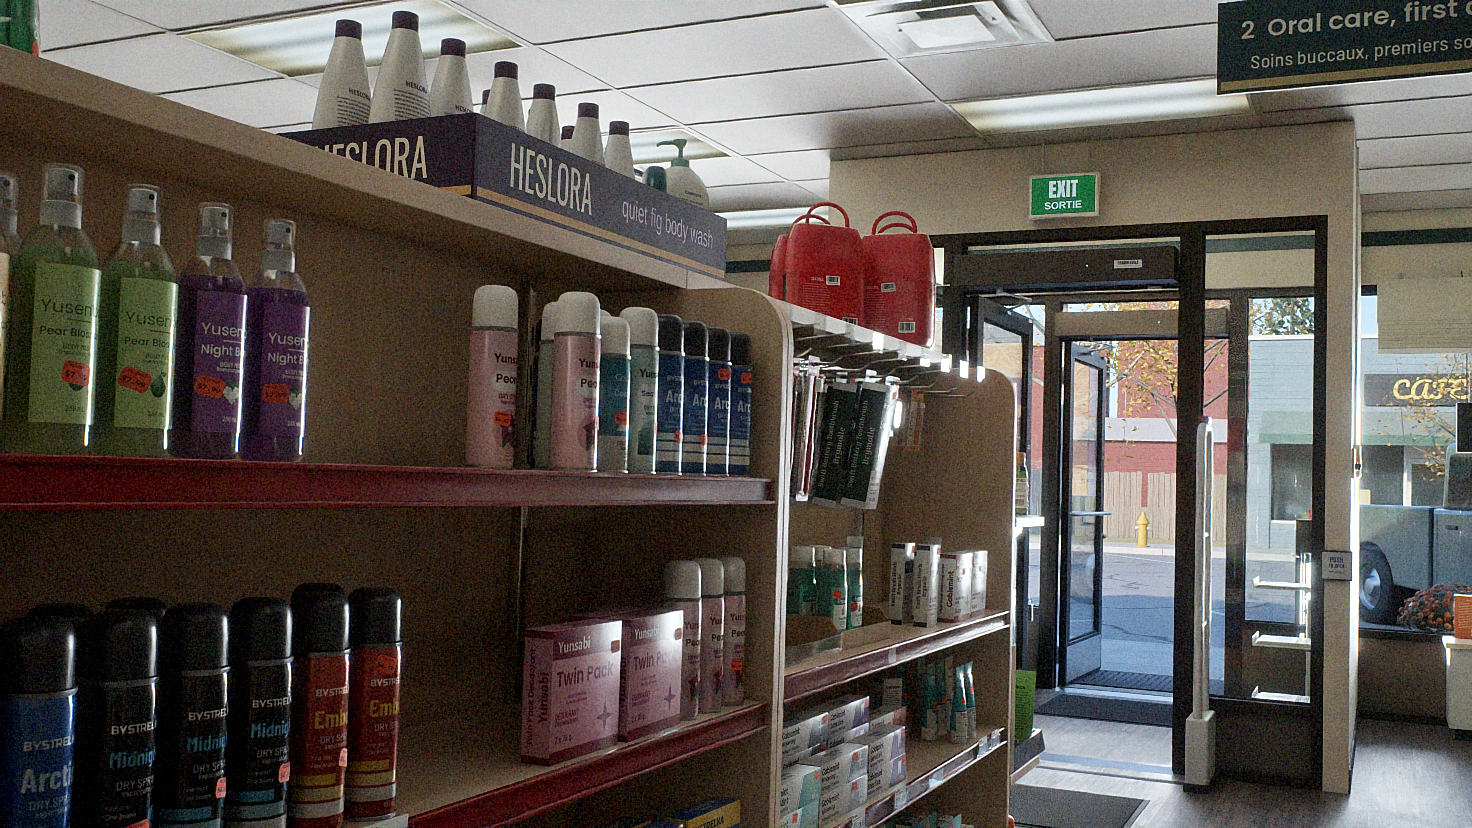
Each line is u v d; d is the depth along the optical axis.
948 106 5.772
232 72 5.622
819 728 2.158
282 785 1.011
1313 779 5.734
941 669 2.776
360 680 1.110
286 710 1.015
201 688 0.945
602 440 1.449
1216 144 6.046
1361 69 3.343
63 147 1.131
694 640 1.617
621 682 1.472
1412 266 7.580
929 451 2.982
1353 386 6.063
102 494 0.850
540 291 1.786
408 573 1.548
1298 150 5.898
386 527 1.514
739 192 7.679
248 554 1.330
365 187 1.280
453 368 1.621
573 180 1.639
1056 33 4.837
